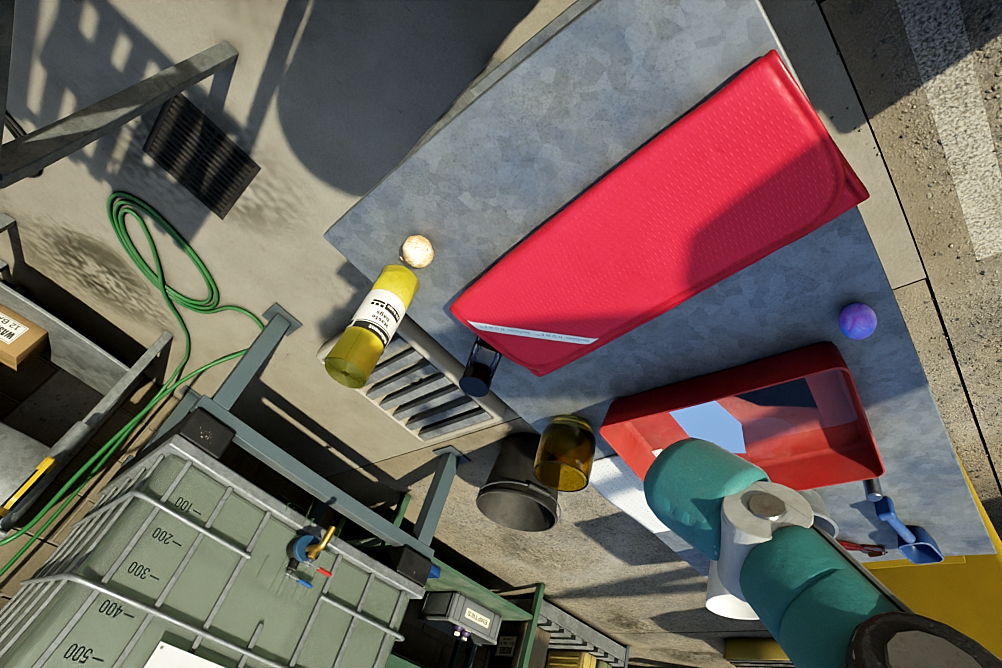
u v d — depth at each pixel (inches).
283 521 60.83
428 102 43.68
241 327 75.33
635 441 28.05
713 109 14.87
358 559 65.06
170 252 67.01
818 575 2.85
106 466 86.81
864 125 35.85
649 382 25.47
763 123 14.59
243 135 50.51
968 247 40.00
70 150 32.09
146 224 64.12
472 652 126.38
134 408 93.22
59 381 85.57
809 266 18.73
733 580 3.50
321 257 60.51
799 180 15.34
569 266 20.06
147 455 61.27
